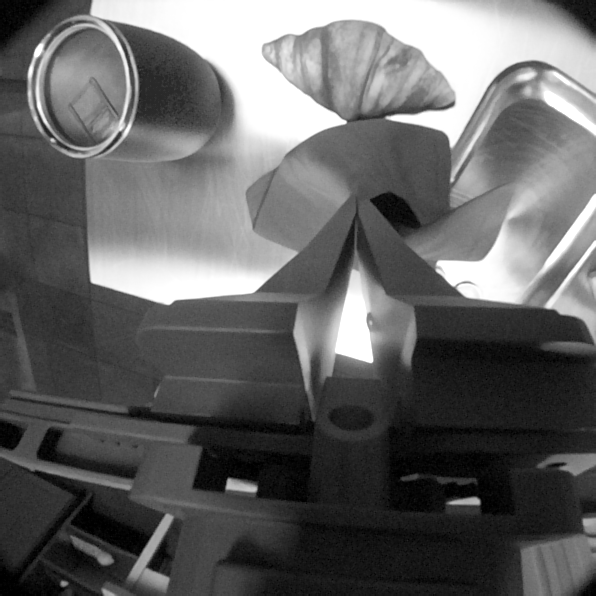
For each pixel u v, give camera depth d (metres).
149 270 0.346
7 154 1.178
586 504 0.056
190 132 0.231
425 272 0.079
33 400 0.079
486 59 0.217
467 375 0.051
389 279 0.078
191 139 0.239
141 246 0.337
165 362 0.064
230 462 0.074
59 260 1.319
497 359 0.051
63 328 1.466
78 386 1.602
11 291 1.458
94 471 0.069
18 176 1.206
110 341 1.428
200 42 0.251
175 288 0.347
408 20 0.218
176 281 0.344
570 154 0.227
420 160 0.236
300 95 0.254
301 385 0.065
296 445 0.055
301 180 0.222
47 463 0.067
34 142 1.134
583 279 0.259
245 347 0.056
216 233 0.314
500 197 0.125
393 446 0.052
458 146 0.231
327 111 0.254
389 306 0.071
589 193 0.234
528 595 0.769
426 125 0.243
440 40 0.219
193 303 0.057
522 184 0.243
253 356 0.058
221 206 0.303
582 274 0.258
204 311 0.056
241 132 0.274
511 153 0.237
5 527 1.574
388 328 0.075
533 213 0.249
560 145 0.226
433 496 0.052
